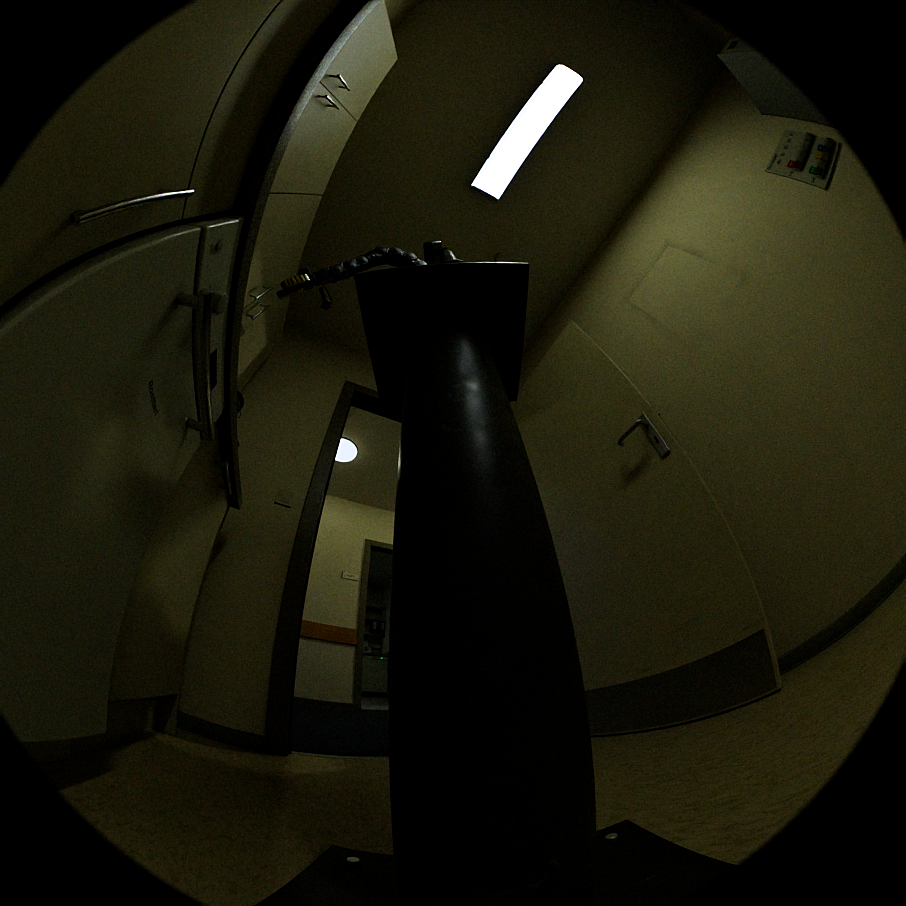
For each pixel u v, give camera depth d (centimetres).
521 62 65.3
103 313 13.8
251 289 92.6
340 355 211.2
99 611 17.0
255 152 24.2
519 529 21.5
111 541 22.1
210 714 49.5
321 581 292.0
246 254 38.1
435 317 51.6
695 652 50.6
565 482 132.2
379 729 123.4
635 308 130.4
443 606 17.7
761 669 28.5
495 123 106.3
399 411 204.8
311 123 52.4
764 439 59.7
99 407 17.6
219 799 15.2
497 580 18.3
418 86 84.9
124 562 25.2
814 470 38.8
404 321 56.2
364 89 57.9
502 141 112.7
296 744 67.4
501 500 23.1
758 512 57.1
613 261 151.2
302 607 96.4
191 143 12.3
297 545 108.3
